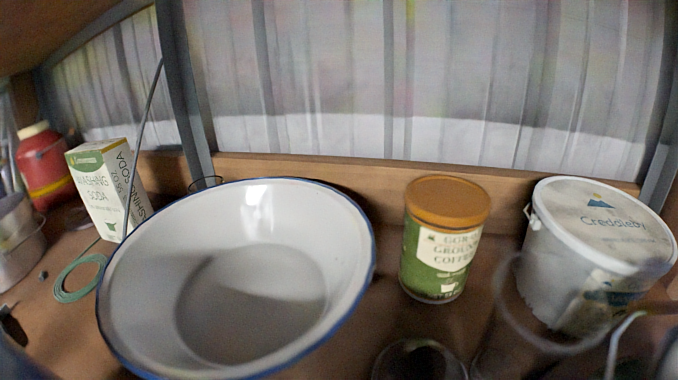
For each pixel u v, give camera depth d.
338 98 0.429
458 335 0.265
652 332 0.183
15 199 0.328
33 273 0.318
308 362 0.250
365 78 0.402
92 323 0.259
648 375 0.067
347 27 0.372
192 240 0.379
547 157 0.375
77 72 0.567
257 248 0.418
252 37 0.412
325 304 0.316
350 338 0.276
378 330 0.283
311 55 0.406
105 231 0.421
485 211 0.251
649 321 0.198
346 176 0.452
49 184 0.530
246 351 0.256
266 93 0.466
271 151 0.517
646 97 0.274
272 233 0.432
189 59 0.416
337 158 0.468
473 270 0.353
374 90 0.408
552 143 0.362
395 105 0.429
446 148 0.422
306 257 0.397
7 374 0.056
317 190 0.398
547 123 0.351
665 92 0.244
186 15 0.415
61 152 0.568
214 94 0.485
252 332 0.279
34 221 0.372
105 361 0.215
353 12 0.357
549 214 0.243
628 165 0.336
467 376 0.219
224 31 0.417
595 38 0.265
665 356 0.069
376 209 0.468
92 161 0.336
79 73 0.571
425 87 0.384
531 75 0.342
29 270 0.317
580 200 0.261
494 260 0.366
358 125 0.443
